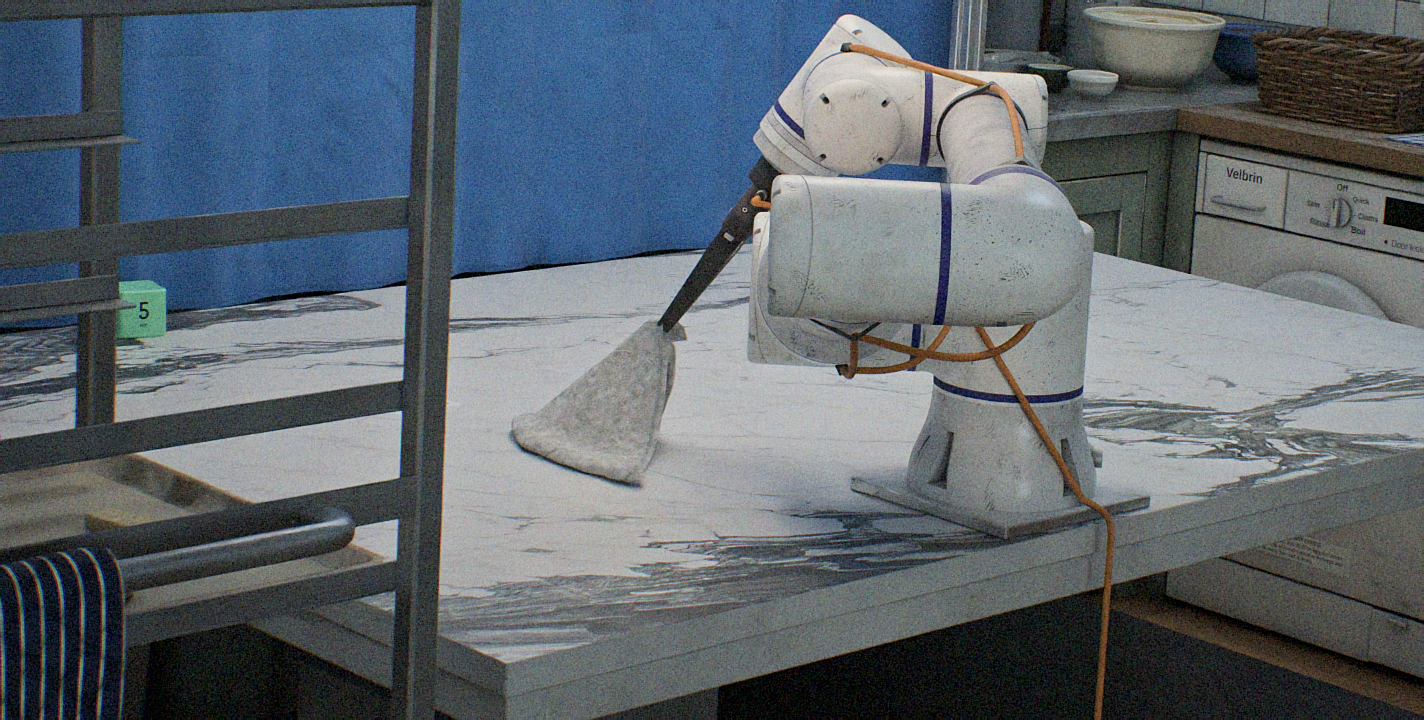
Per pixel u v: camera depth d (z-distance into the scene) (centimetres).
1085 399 368.6
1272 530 338.7
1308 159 519.2
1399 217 506.5
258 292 394.5
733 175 450.9
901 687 424.1
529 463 324.0
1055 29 600.6
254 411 211.4
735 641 281.1
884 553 299.4
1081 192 524.1
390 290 404.8
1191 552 328.7
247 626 421.4
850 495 319.4
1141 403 368.4
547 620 272.4
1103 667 314.3
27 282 370.3
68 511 235.6
